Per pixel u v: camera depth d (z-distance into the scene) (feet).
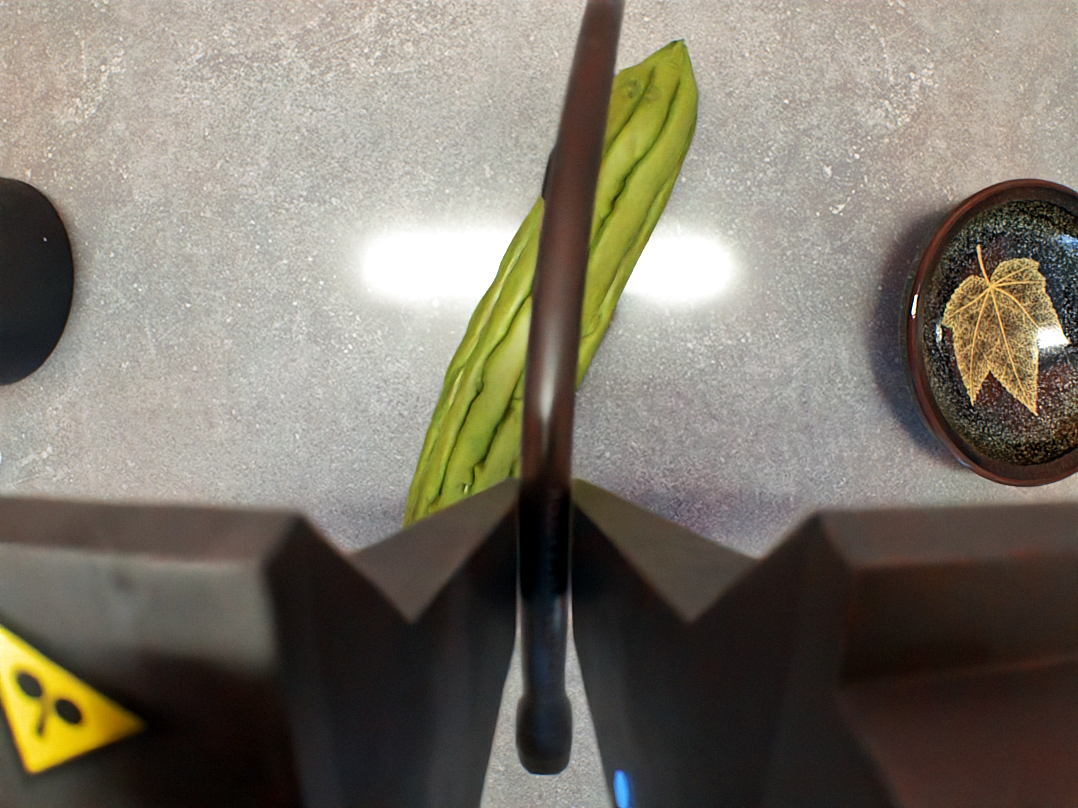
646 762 0.221
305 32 0.818
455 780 0.229
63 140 0.837
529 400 0.327
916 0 0.799
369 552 0.239
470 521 0.281
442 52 0.820
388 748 0.166
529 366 0.328
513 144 0.833
